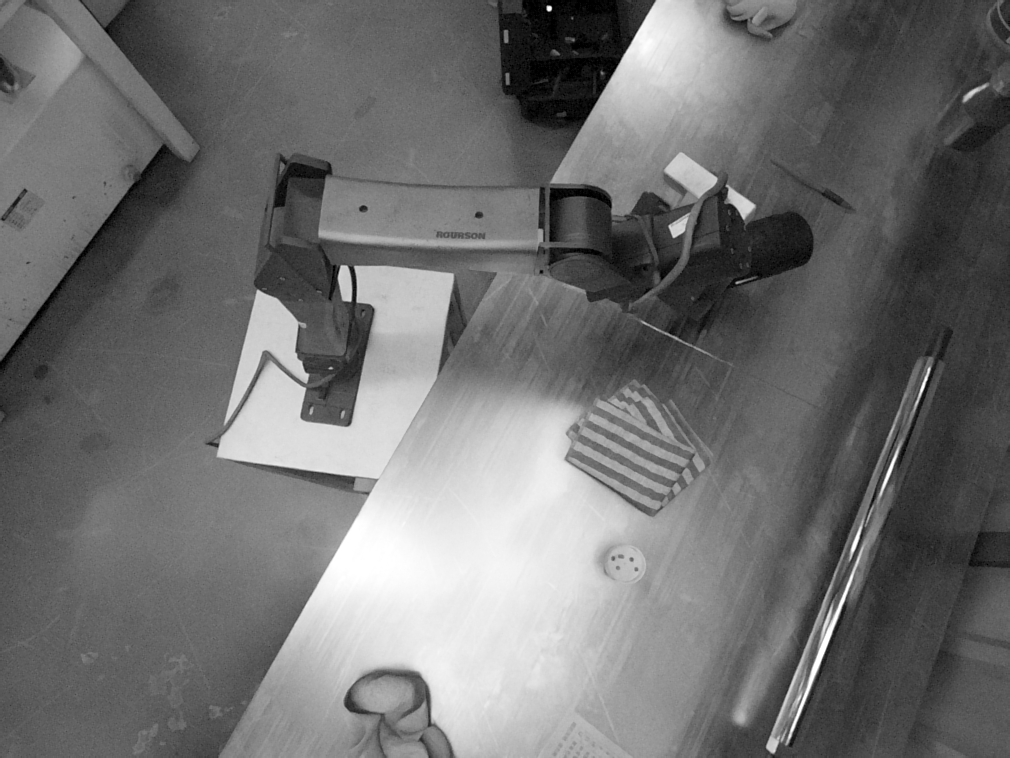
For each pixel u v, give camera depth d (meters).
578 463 0.765
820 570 0.741
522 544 0.755
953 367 0.801
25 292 1.575
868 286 0.831
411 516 0.765
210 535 1.564
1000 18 0.899
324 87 1.894
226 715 1.459
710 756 0.693
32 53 1.436
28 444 1.630
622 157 0.886
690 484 0.769
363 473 0.869
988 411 0.786
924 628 0.723
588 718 0.705
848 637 0.722
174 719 1.458
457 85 1.888
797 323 0.819
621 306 0.554
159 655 1.494
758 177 0.874
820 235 0.851
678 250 0.484
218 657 1.492
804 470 0.771
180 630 1.508
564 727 0.702
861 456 0.774
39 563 1.553
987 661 0.672
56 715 1.463
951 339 0.811
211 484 1.597
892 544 0.747
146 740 1.447
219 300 1.724
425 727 0.697
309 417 0.880
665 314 0.825
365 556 0.754
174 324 1.708
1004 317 0.817
